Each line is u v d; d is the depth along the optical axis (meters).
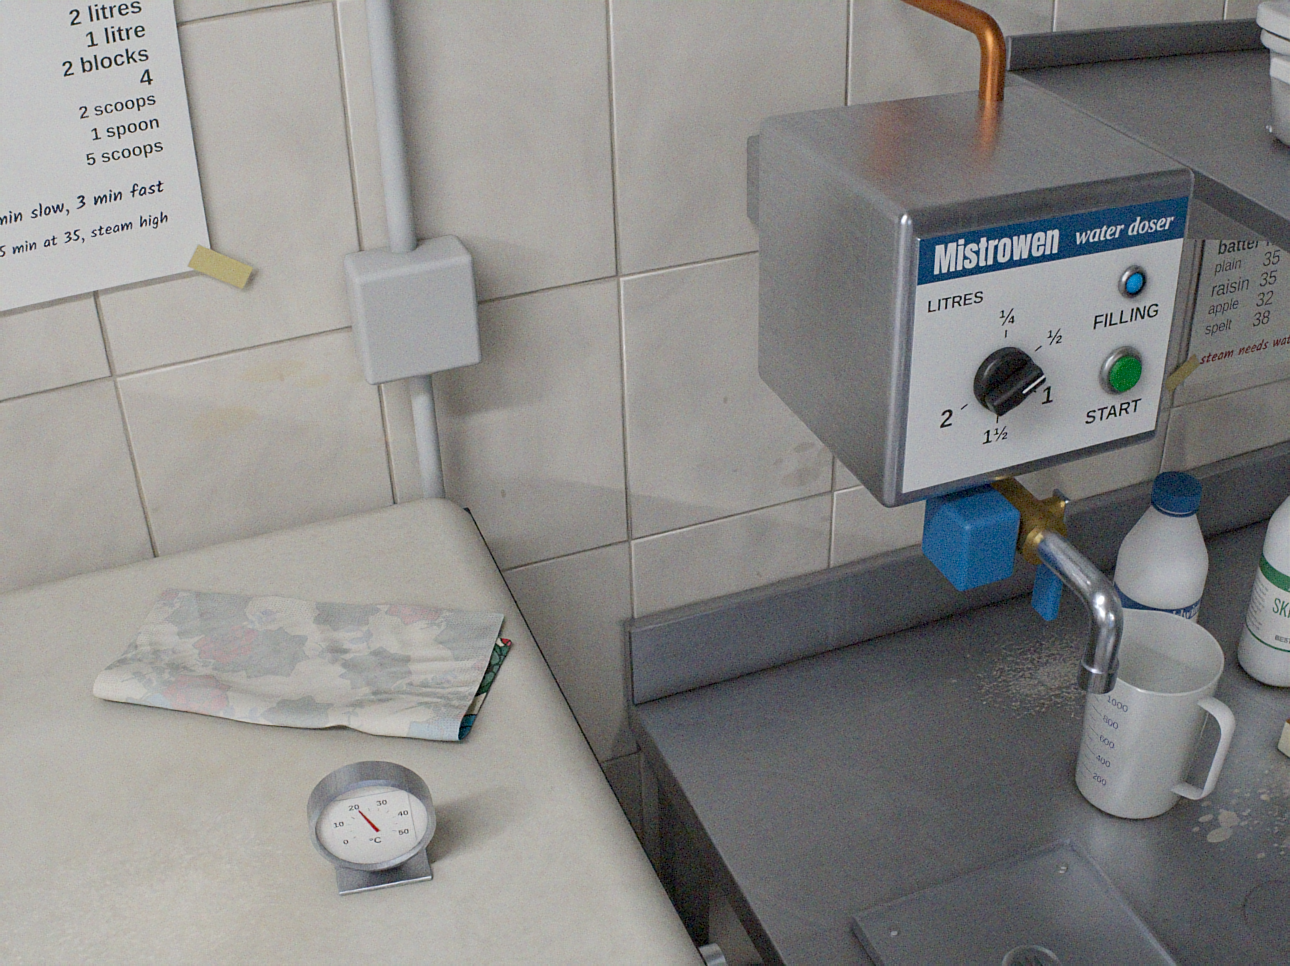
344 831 0.743
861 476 0.920
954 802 1.232
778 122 0.937
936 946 1.082
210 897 0.757
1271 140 1.031
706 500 1.295
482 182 1.071
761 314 1.018
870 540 1.392
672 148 1.114
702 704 1.356
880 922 1.107
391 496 1.176
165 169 0.970
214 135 0.978
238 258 1.029
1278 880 1.124
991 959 1.067
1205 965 1.055
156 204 0.979
